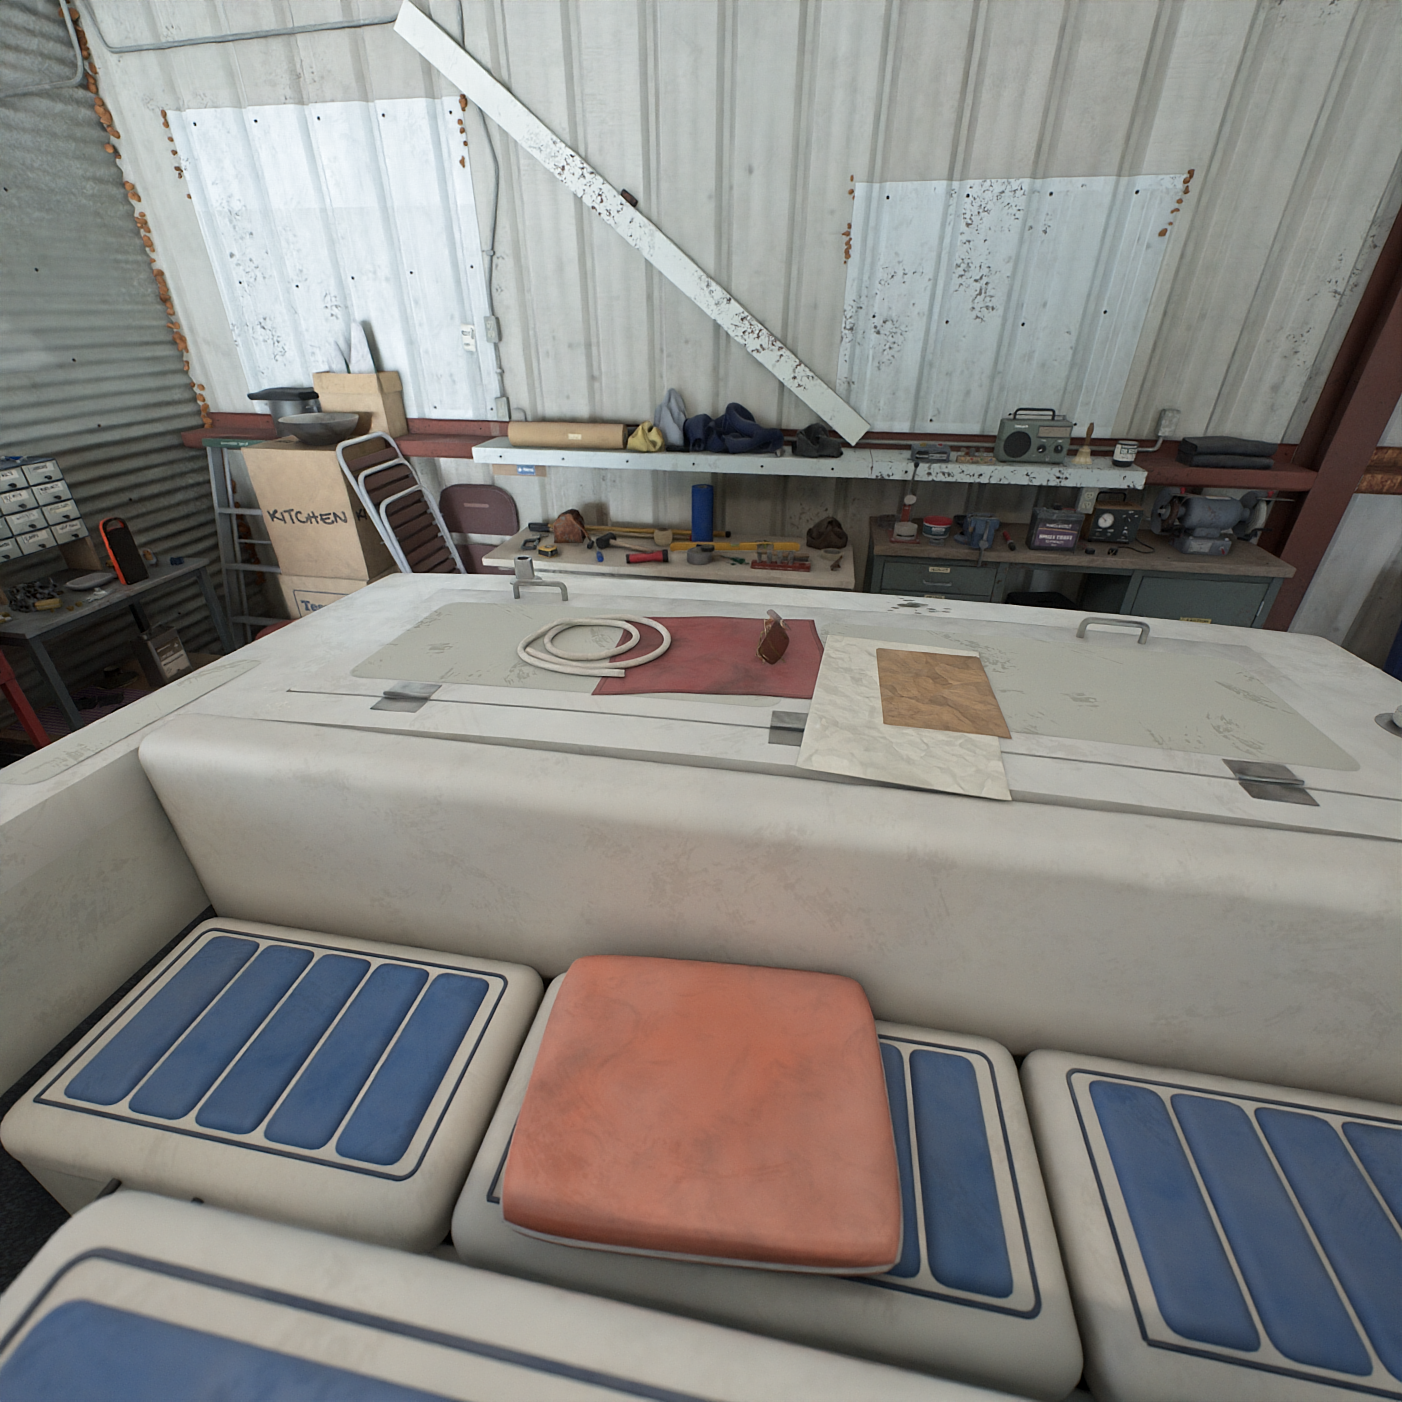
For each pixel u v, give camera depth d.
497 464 3.211
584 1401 0.328
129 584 2.854
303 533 3.234
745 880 0.796
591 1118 0.676
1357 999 0.722
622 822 0.786
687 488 3.426
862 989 0.814
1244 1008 0.757
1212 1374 0.565
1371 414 2.613
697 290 2.912
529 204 2.939
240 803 0.889
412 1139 0.722
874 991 0.851
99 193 3.085
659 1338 0.352
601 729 0.898
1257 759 0.851
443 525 3.522
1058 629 1.212
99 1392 0.323
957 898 0.752
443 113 2.843
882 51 2.508
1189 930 0.717
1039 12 2.383
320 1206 0.680
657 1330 0.356
